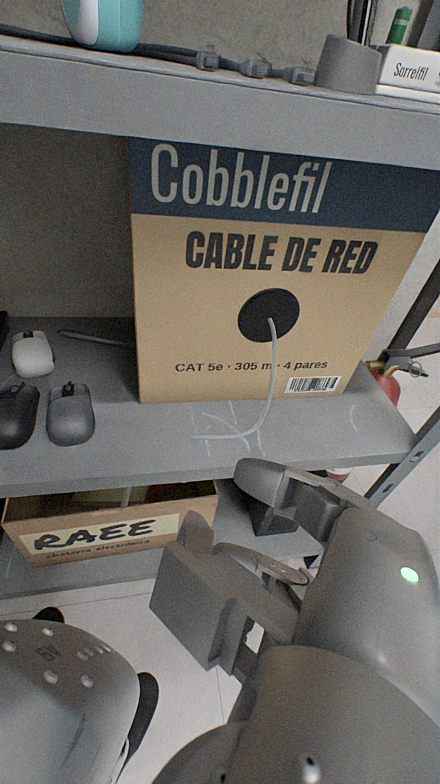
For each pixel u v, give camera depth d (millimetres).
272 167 325
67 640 192
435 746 63
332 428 533
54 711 135
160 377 490
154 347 450
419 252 726
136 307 405
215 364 489
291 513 191
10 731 125
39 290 648
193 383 509
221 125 197
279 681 69
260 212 352
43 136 491
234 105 192
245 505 839
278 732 58
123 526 638
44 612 721
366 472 1101
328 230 377
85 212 568
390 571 104
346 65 261
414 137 218
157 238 353
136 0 264
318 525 164
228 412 532
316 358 515
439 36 469
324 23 457
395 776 53
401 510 1016
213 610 114
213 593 115
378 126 211
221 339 460
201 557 133
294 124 203
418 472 1125
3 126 476
